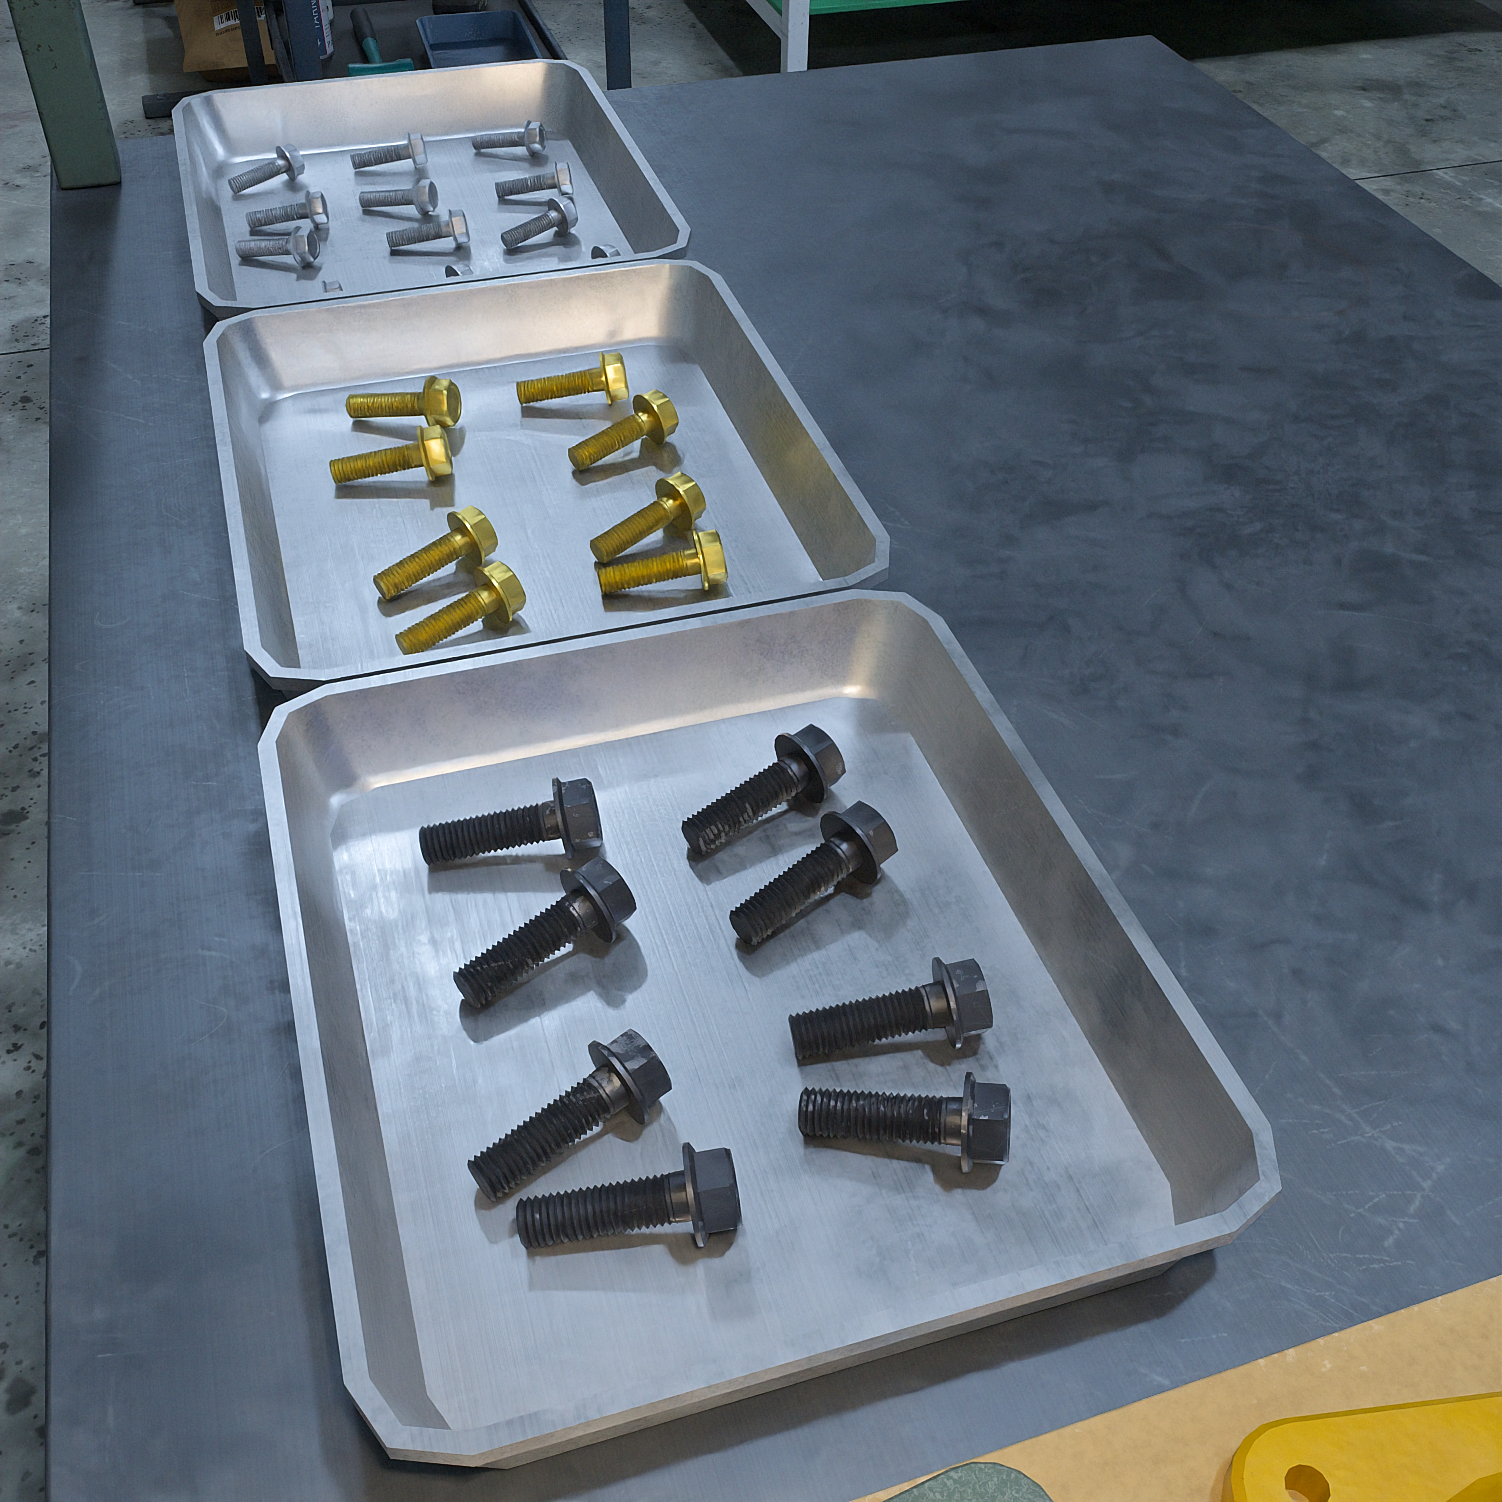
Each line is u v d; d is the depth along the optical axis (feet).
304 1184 1.293
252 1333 1.200
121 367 2.233
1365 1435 1.102
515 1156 1.254
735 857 1.546
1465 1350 1.190
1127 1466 1.124
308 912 1.381
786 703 1.709
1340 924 1.511
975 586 1.890
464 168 2.702
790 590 1.689
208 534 1.945
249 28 9.937
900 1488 1.111
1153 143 2.851
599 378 2.122
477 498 1.986
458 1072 1.359
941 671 1.630
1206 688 1.760
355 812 1.584
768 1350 1.075
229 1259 1.244
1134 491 2.041
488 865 1.534
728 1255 1.238
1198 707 1.736
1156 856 1.573
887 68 3.099
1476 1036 1.418
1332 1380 1.172
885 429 2.141
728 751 1.656
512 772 1.629
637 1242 1.245
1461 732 1.712
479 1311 1.202
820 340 2.315
